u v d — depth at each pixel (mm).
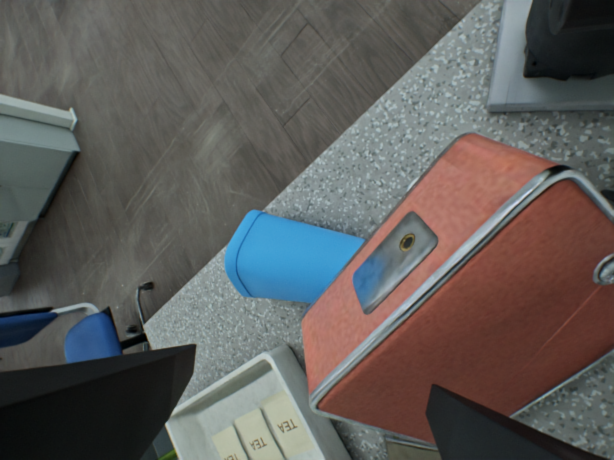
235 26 1475
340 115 1209
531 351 131
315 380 138
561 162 176
